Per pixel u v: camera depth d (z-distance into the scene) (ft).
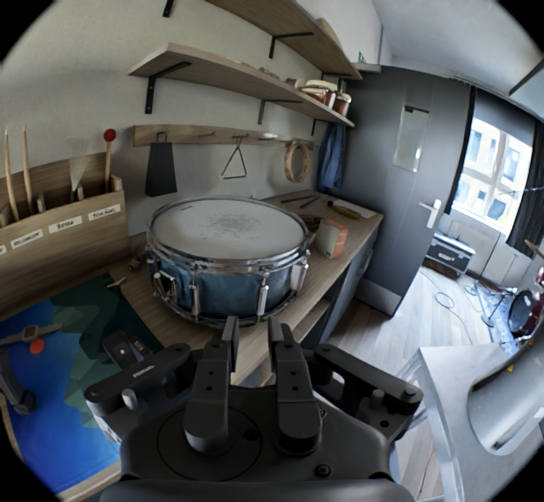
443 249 9.051
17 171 0.884
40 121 0.902
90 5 0.572
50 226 1.102
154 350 1.109
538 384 0.418
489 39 2.660
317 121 4.682
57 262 1.228
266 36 2.402
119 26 0.978
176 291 1.242
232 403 0.211
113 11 0.807
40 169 1.072
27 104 0.704
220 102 2.479
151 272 1.307
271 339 0.383
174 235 1.358
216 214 1.774
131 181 1.999
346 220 3.793
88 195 1.601
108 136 1.485
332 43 2.400
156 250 1.240
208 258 1.124
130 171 1.941
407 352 4.778
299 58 3.206
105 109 1.402
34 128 0.879
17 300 0.904
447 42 4.601
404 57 7.889
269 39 2.477
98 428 0.582
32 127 0.857
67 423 0.508
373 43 5.632
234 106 2.693
